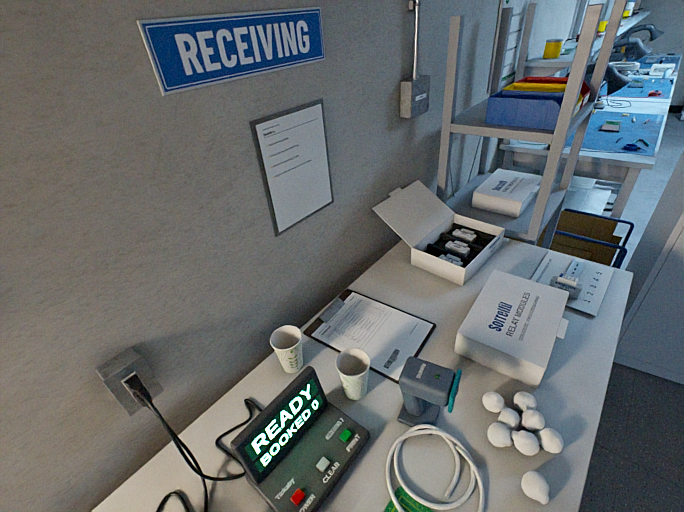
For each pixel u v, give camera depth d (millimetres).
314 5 787
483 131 1238
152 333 729
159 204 656
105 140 558
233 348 928
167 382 797
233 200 782
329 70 884
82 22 492
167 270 711
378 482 669
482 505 618
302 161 904
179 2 578
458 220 1356
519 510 613
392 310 1042
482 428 736
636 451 1479
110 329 658
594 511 1322
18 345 553
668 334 1621
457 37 1143
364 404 804
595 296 1012
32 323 559
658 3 4799
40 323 567
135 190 616
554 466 665
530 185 1492
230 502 662
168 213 675
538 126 1162
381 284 1151
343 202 1105
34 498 647
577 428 719
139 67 563
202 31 617
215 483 692
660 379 1737
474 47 1486
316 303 1165
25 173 496
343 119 983
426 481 663
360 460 704
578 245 1978
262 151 796
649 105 2568
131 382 657
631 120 2314
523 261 1187
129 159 593
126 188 604
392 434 742
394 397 812
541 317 878
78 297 599
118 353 685
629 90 2975
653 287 1551
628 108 2551
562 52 1973
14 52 451
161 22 564
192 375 848
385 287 1137
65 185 536
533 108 1146
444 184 1440
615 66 2141
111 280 632
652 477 1397
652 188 3354
